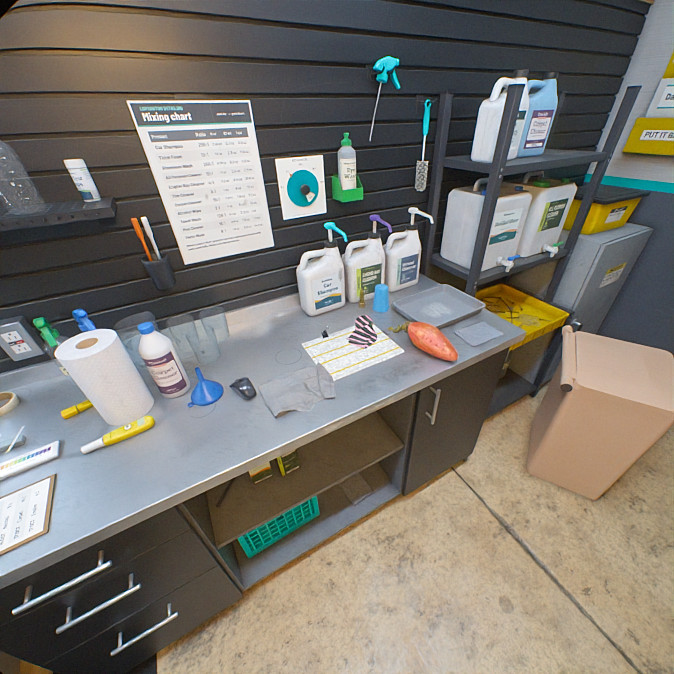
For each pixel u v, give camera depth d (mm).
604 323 2069
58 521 631
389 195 1285
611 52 1495
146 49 745
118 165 823
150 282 1003
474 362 1052
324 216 1190
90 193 785
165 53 773
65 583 648
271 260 1174
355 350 1062
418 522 1462
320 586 1269
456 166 1246
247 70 857
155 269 928
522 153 1242
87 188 777
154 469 720
